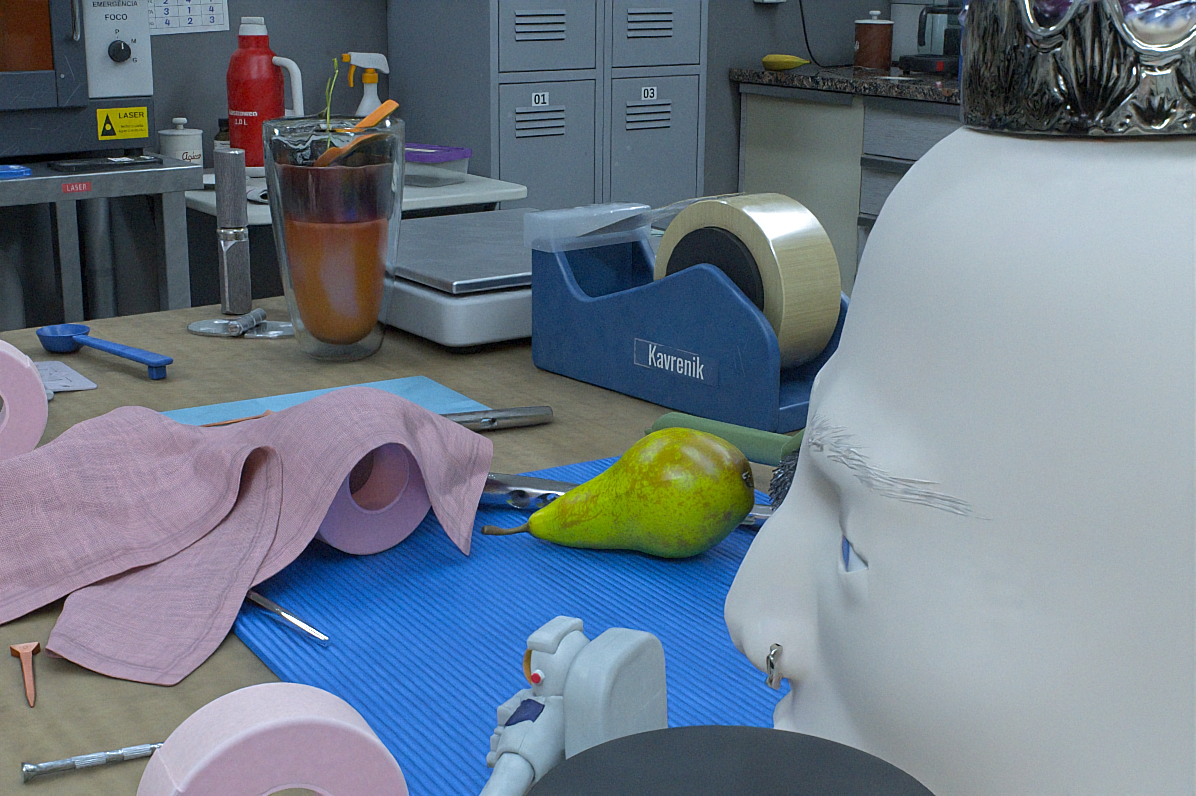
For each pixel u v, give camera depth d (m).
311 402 0.706
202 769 0.410
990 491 0.330
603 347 0.993
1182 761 0.328
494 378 1.024
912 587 0.342
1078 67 0.326
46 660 0.613
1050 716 0.333
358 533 0.702
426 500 0.724
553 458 0.864
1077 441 0.320
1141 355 0.312
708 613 0.652
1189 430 0.311
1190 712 0.325
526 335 1.093
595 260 1.045
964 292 0.332
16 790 0.518
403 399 0.707
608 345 0.989
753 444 0.777
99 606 0.645
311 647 0.616
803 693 0.392
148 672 0.601
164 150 3.116
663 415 0.868
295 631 0.630
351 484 0.757
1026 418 0.324
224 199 1.169
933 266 0.339
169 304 2.687
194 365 1.048
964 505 0.334
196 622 0.637
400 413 0.693
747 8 4.091
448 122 3.354
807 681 0.389
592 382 1.007
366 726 0.437
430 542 0.727
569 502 0.709
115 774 0.529
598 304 0.990
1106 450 0.318
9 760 0.537
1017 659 0.332
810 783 0.320
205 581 0.659
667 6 3.432
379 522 0.709
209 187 3.006
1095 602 0.325
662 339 0.952
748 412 0.908
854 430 0.353
